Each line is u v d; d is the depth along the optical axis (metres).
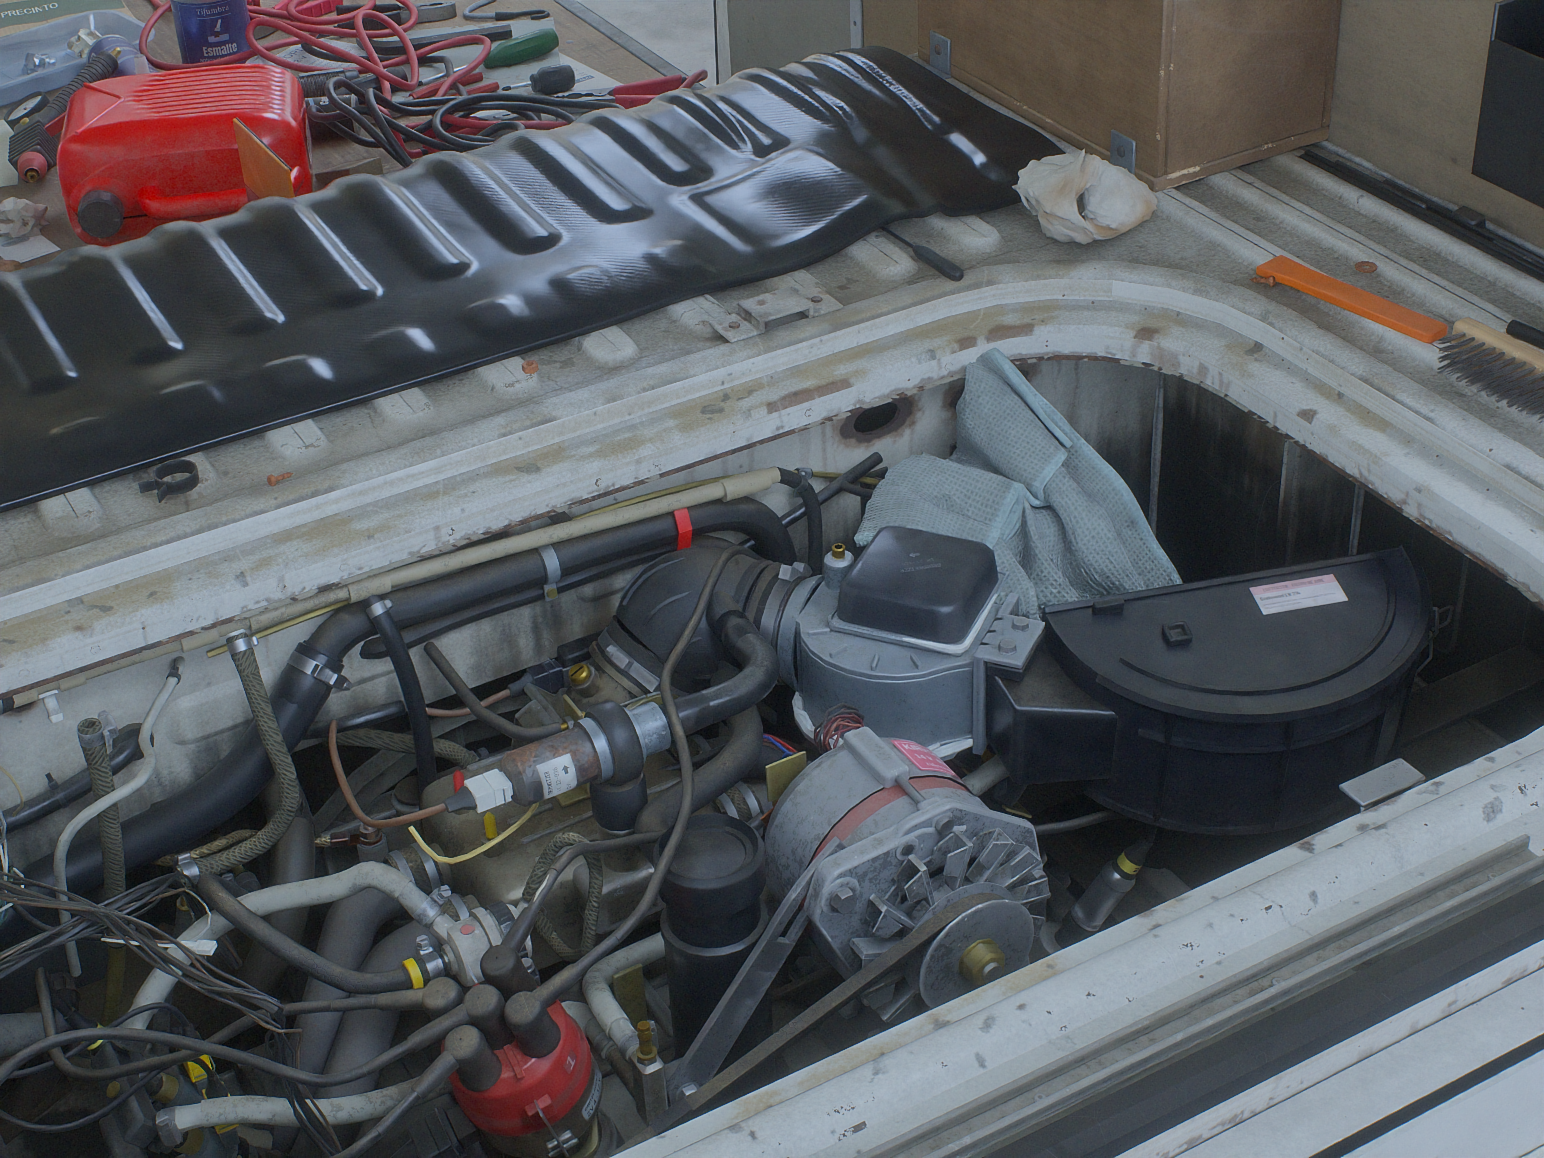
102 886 1.546
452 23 3.113
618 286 1.652
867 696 1.460
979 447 1.651
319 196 1.812
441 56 2.955
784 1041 1.281
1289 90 1.792
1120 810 1.491
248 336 1.627
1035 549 1.600
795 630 1.506
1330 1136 1.060
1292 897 1.120
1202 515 1.834
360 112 2.595
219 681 1.514
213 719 1.521
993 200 1.759
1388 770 1.233
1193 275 1.659
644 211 1.755
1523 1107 1.107
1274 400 1.570
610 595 1.646
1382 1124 1.064
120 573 1.428
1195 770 1.445
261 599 1.452
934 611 1.449
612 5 4.538
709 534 1.661
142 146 2.488
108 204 2.465
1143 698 1.416
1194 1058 1.028
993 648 1.453
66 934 1.317
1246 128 1.788
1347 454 1.518
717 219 1.744
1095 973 1.082
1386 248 1.680
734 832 1.338
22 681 1.394
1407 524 1.739
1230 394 1.612
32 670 1.394
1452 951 1.075
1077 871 2.394
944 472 1.621
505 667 1.630
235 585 1.439
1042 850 1.712
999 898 1.323
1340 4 1.775
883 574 1.477
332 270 1.696
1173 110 1.741
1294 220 1.728
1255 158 1.809
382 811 1.666
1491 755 1.240
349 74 2.906
